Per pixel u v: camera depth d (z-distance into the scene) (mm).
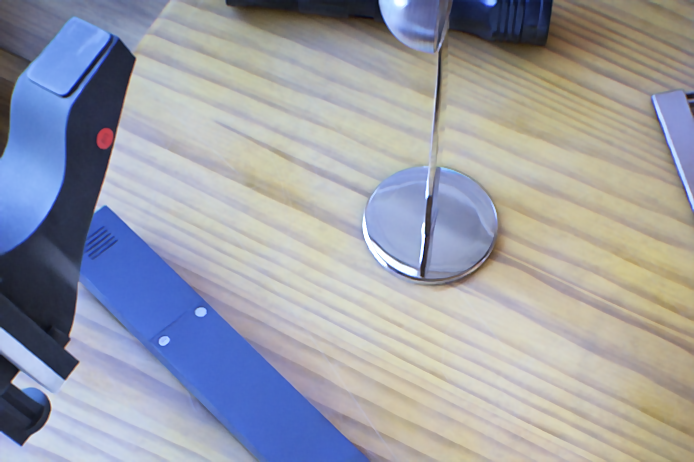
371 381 600
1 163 411
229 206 630
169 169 636
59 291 410
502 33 650
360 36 665
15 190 405
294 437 569
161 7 1066
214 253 621
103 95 398
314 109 650
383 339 608
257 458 574
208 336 584
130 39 1116
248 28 666
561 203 635
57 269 406
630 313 615
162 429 590
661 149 646
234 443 588
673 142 643
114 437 588
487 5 645
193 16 667
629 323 613
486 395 599
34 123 400
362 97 653
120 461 584
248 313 611
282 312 611
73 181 400
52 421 590
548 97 655
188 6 669
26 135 404
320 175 637
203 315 588
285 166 638
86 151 400
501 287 618
